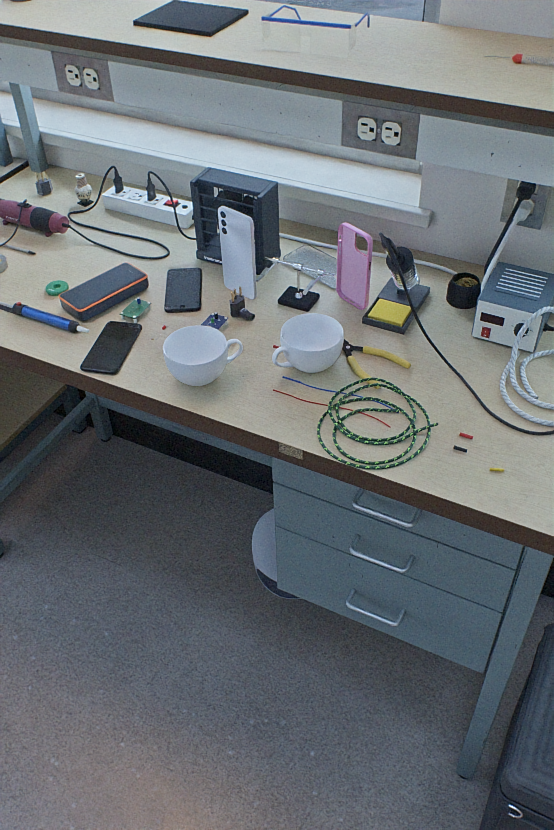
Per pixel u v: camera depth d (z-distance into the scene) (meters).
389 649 1.898
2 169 1.846
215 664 1.879
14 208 1.611
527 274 1.327
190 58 1.189
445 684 1.829
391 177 1.576
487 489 1.085
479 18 1.228
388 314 1.362
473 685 1.825
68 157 1.821
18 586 2.055
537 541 1.043
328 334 1.297
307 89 1.189
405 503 1.118
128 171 1.764
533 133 1.057
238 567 2.084
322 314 1.284
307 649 1.903
